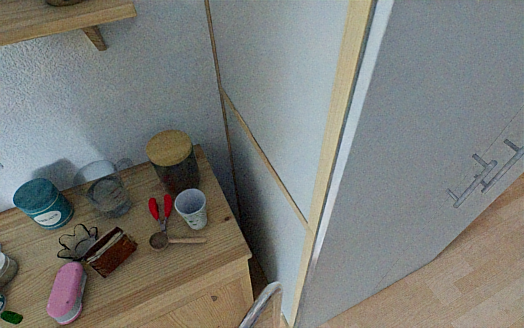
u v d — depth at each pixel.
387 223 0.728
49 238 0.875
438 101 0.414
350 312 1.494
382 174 0.506
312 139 0.486
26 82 0.715
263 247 1.266
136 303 0.768
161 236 0.865
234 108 0.866
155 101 0.901
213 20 0.757
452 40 0.331
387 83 0.334
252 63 0.613
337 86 0.366
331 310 1.288
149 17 0.733
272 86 0.560
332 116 0.400
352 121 0.371
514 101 0.537
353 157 0.419
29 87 0.725
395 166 0.506
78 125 0.847
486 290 1.555
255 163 0.883
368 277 1.126
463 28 0.325
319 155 0.483
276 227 0.927
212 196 0.959
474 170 0.738
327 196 0.521
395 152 0.468
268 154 0.734
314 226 0.610
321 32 0.362
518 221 1.790
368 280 1.171
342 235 0.640
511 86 0.486
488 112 0.520
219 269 0.826
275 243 1.022
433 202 0.780
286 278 1.060
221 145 1.157
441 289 1.559
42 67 0.707
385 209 0.645
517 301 1.523
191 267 0.823
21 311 0.758
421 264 1.530
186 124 1.012
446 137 0.516
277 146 0.653
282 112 0.560
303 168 0.563
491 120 0.552
